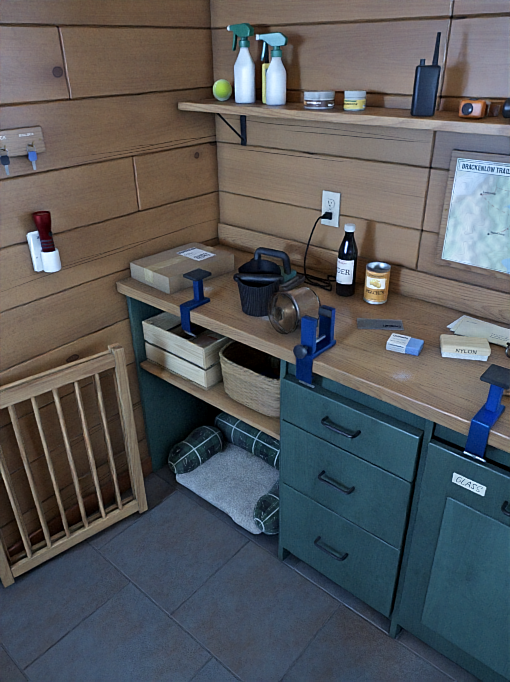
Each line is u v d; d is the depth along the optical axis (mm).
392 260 1739
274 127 1847
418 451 1311
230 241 2172
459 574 1351
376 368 1350
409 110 1483
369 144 1641
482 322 1554
